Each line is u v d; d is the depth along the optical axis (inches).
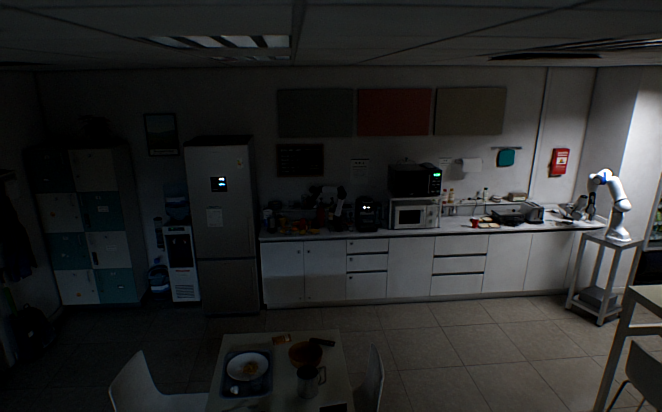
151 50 74.95
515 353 142.41
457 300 177.87
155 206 176.45
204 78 160.65
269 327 159.83
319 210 168.17
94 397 123.61
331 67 162.92
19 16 35.15
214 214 151.11
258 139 170.27
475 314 166.93
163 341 151.22
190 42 64.80
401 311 170.03
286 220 176.10
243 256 157.74
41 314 146.68
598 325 156.62
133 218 168.97
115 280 166.82
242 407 82.79
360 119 169.30
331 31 50.95
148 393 98.98
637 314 164.38
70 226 157.75
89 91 158.84
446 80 167.94
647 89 150.34
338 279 168.31
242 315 168.20
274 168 174.88
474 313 167.67
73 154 148.73
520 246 169.72
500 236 167.41
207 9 34.51
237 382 89.63
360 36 57.17
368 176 179.22
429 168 159.12
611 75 162.96
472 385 127.71
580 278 177.49
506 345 146.88
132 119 163.68
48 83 156.63
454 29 49.28
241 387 88.13
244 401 84.39
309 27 47.00
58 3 30.21
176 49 78.30
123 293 169.06
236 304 164.44
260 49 78.39
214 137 159.58
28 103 151.36
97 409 118.96
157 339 152.41
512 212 172.80
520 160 182.03
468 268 171.30
